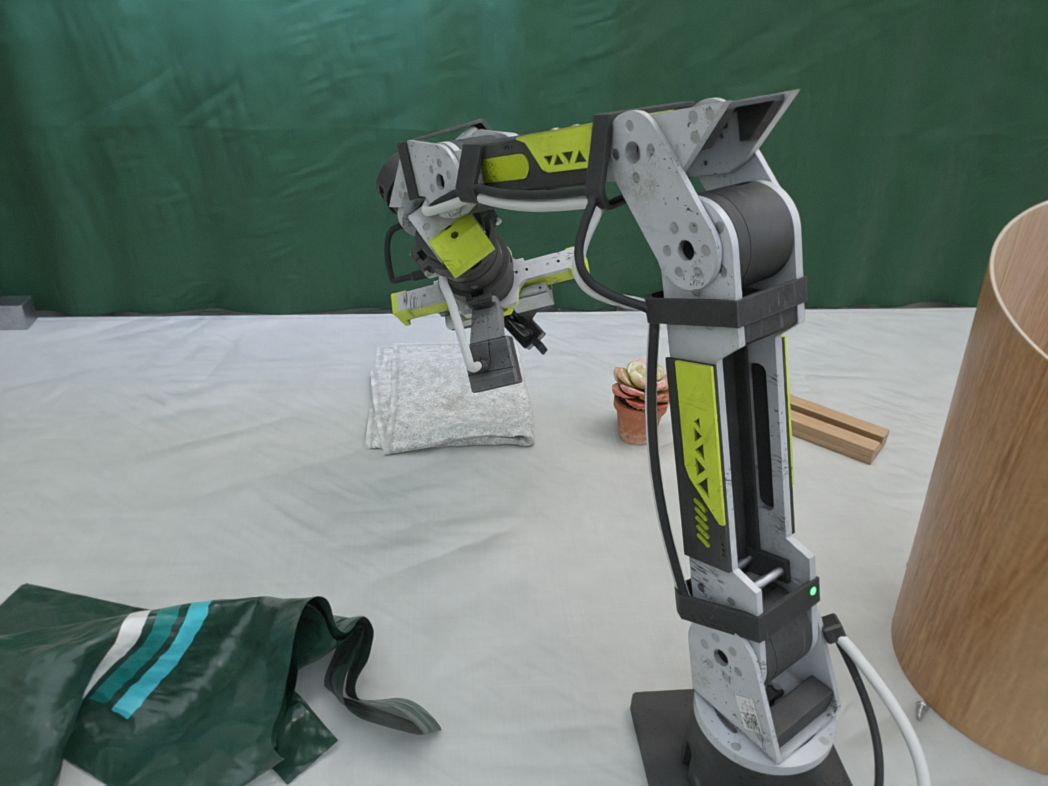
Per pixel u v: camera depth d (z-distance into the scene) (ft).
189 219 3.826
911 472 3.118
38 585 2.470
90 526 2.706
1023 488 1.788
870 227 4.125
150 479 2.923
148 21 3.379
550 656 2.319
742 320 1.477
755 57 3.638
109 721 2.070
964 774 2.052
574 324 4.061
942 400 3.572
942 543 2.071
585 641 2.369
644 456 3.145
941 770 2.059
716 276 1.481
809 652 1.852
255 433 3.184
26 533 2.667
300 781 1.975
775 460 1.732
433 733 2.098
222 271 3.953
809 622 1.787
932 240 4.219
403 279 2.483
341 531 2.728
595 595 2.523
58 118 3.513
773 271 1.559
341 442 3.153
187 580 2.517
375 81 3.574
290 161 3.680
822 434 3.214
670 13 3.558
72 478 2.913
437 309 2.629
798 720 1.762
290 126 3.603
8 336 3.761
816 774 1.807
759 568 1.846
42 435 3.124
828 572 2.644
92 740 2.036
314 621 2.115
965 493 1.957
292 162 3.683
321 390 3.464
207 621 2.139
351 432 3.212
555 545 2.707
